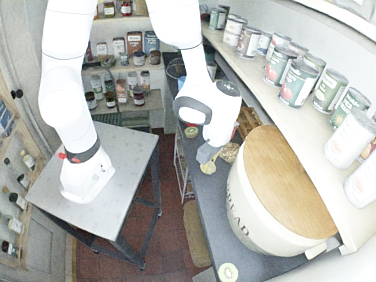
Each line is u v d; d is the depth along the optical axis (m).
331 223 0.327
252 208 0.399
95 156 0.566
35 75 0.750
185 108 0.487
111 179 0.625
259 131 0.507
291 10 0.597
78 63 0.413
